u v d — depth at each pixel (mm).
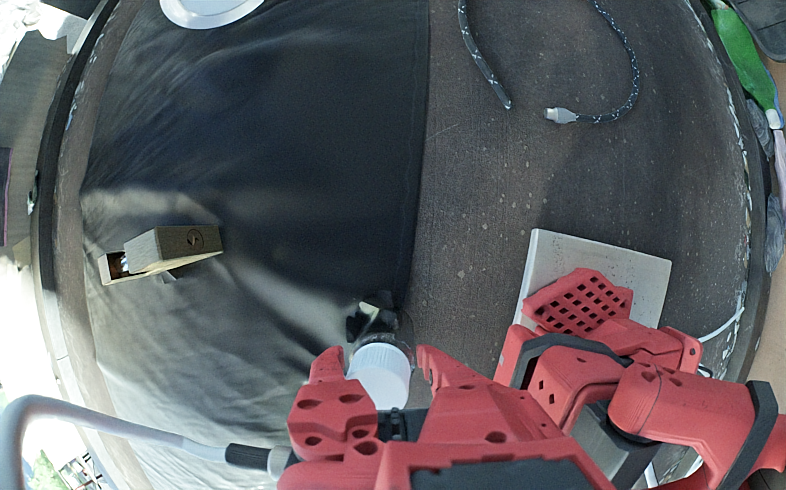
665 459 190
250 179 179
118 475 261
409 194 180
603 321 156
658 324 176
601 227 173
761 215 122
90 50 176
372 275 183
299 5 168
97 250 205
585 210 173
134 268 131
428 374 120
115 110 187
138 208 193
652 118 158
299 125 179
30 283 191
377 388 108
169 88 181
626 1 140
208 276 196
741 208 151
